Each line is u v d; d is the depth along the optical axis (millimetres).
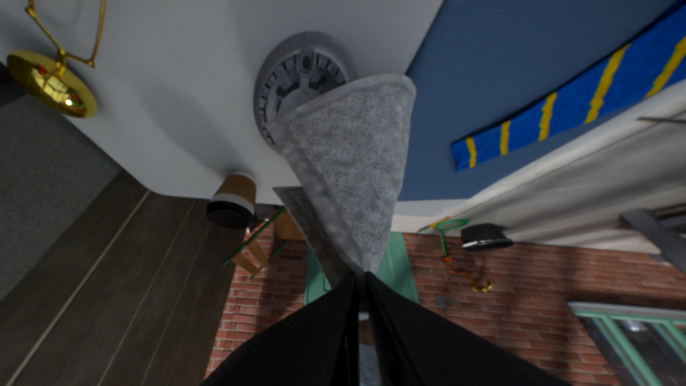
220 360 990
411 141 167
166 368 511
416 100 134
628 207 940
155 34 112
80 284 258
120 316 328
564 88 118
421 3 92
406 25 100
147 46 118
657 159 665
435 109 139
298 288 1214
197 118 164
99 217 265
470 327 1128
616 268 1385
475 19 95
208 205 191
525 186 857
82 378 276
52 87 123
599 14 90
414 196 247
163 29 109
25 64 114
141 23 108
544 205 984
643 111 129
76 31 114
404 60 114
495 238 1132
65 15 107
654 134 582
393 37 104
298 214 133
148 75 134
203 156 209
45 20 110
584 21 93
